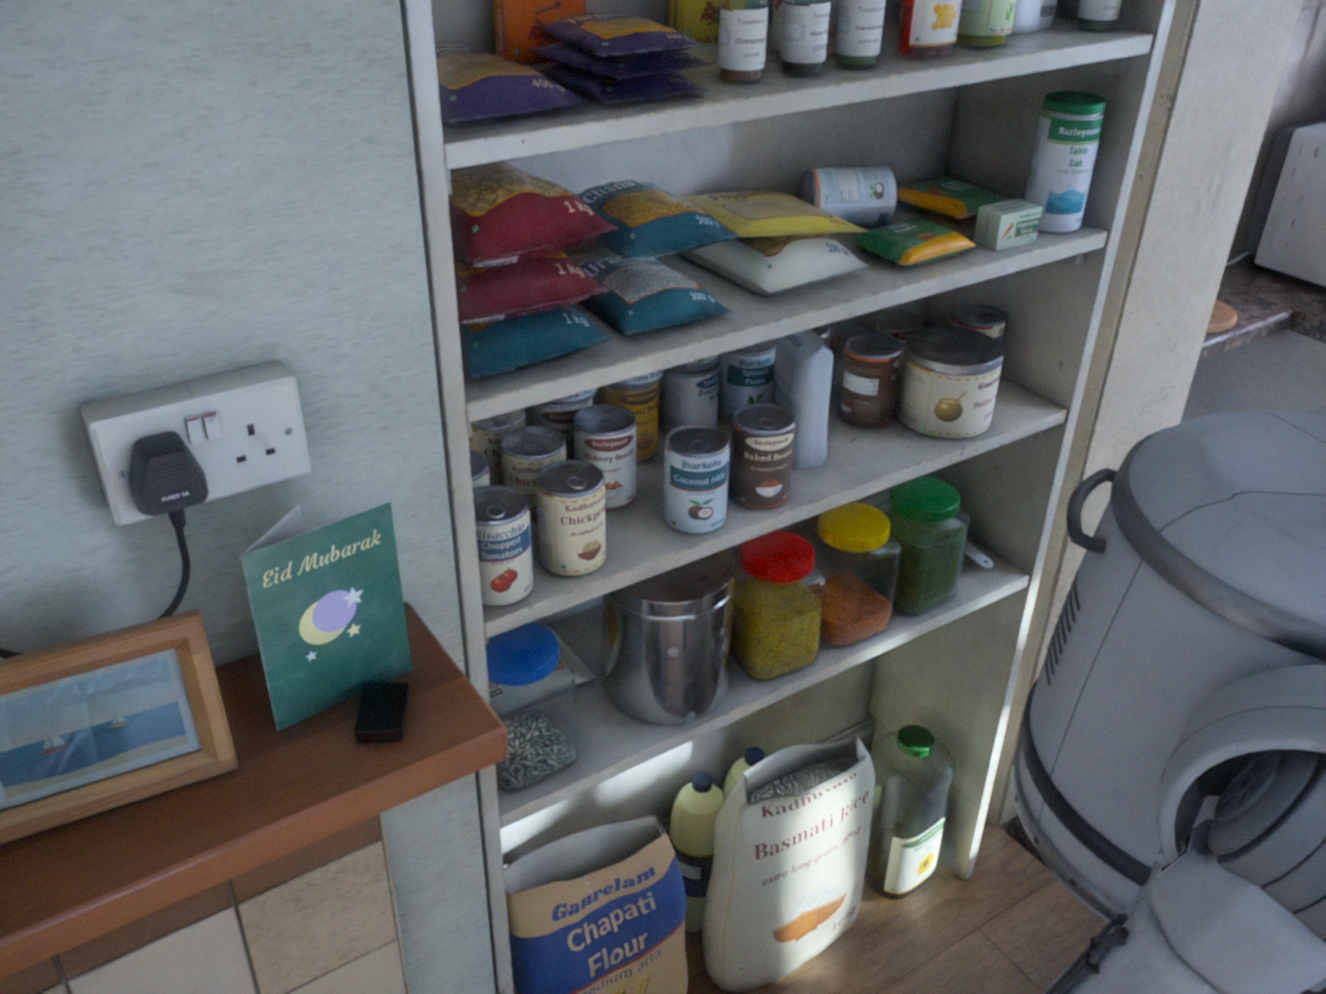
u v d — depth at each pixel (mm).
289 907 1138
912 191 1567
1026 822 1093
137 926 1045
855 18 1186
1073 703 998
